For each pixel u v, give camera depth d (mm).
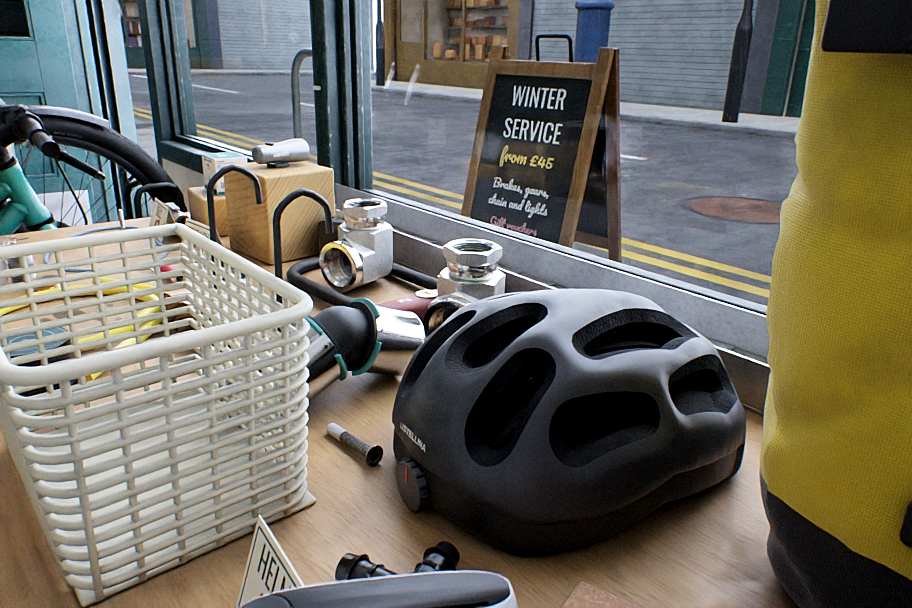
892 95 272
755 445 524
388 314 579
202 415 361
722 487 472
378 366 573
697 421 421
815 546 330
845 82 290
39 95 2580
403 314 596
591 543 400
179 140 1961
